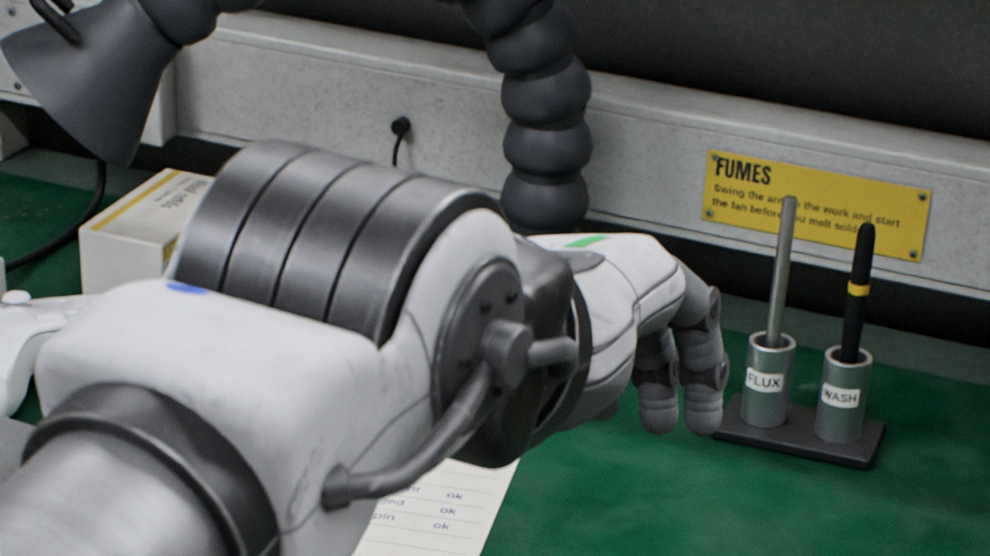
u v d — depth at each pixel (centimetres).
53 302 143.2
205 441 46.6
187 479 46.3
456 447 54.1
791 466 134.9
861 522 129.4
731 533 128.0
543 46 136.3
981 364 147.8
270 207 51.6
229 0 131.2
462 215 51.9
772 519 129.4
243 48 157.1
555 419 60.8
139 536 45.3
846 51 146.6
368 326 50.0
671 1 150.1
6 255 157.9
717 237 148.7
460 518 128.5
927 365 147.4
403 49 154.5
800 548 126.8
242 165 52.7
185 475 46.2
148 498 45.8
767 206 145.7
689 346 75.1
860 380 133.6
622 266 67.0
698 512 129.9
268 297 51.0
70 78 130.3
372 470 50.5
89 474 45.8
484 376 51.8
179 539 45.9
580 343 60.2
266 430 46.2
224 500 46.4
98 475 45.8
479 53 154.2
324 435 47.9
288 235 51.1
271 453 46.5
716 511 130.1
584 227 161.4
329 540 49.6
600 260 66.6
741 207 146.5
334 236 50.7
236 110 159.9
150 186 155.3
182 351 47.6
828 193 143.4
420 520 128.2
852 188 142.5
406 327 50.1
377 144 156.2
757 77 150.1
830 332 151.3
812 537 127.8
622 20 152.3
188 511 46.2
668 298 68.3
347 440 48.9
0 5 164.3
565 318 58.7
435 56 153.5
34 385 141.2
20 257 155.2
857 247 130.0
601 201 150.9
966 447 137.5
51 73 130.2
